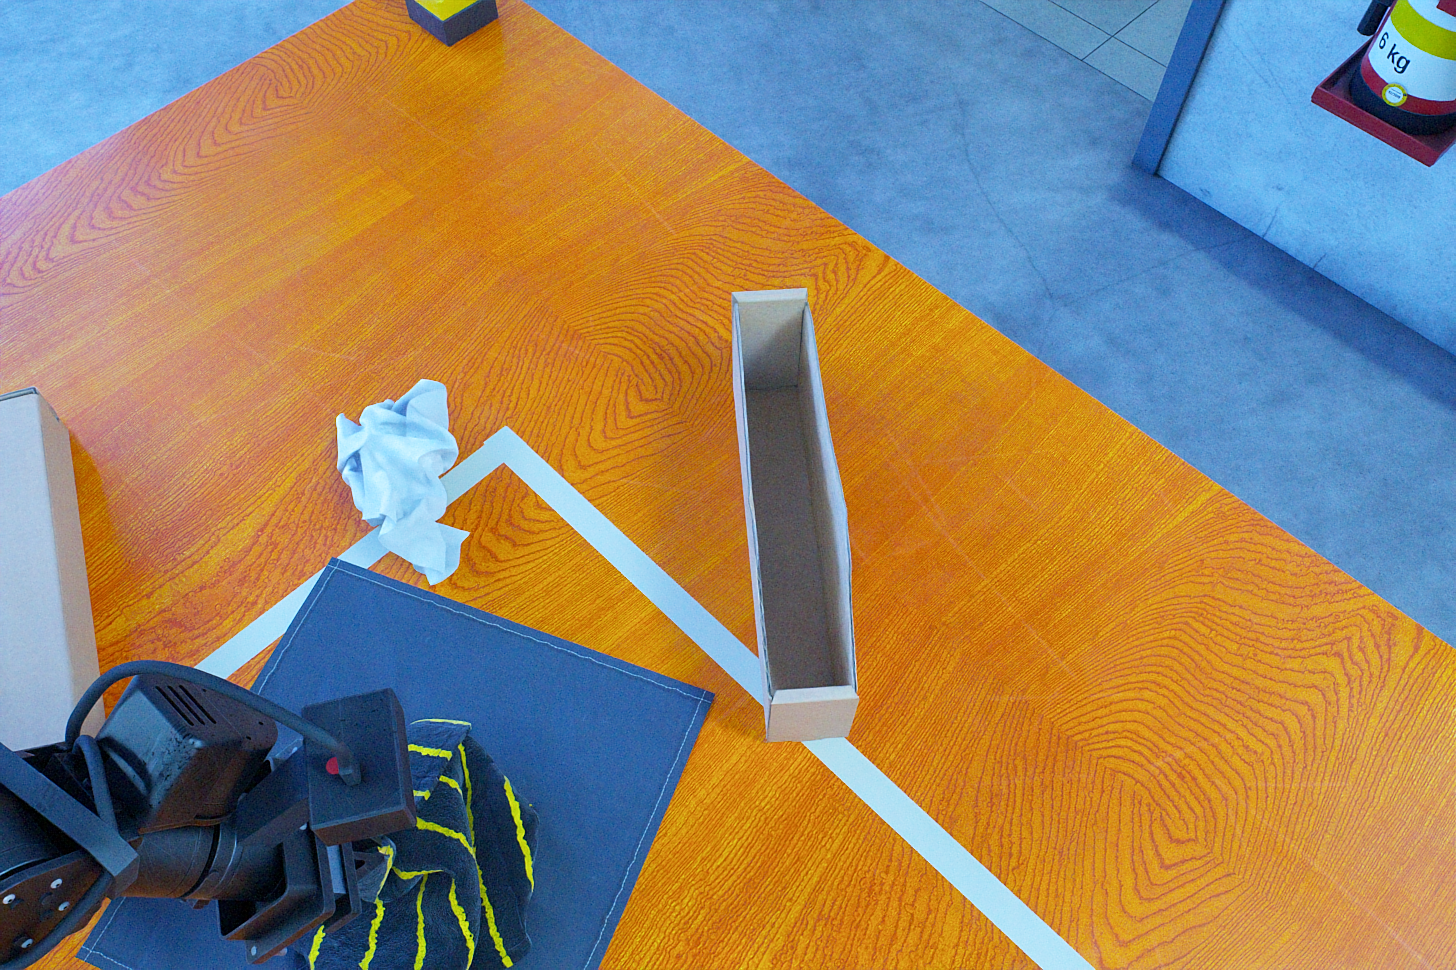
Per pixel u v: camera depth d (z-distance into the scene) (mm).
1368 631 908
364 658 891
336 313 1062
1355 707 877
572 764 851
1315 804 840
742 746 859
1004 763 854
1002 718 871
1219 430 1875
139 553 937
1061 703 877
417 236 1109
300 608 912
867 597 921
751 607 916
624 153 1166
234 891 636
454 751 811
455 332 1051
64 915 546
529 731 863
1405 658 897
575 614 912
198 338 1046
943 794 842
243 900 652
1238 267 2049
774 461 980
